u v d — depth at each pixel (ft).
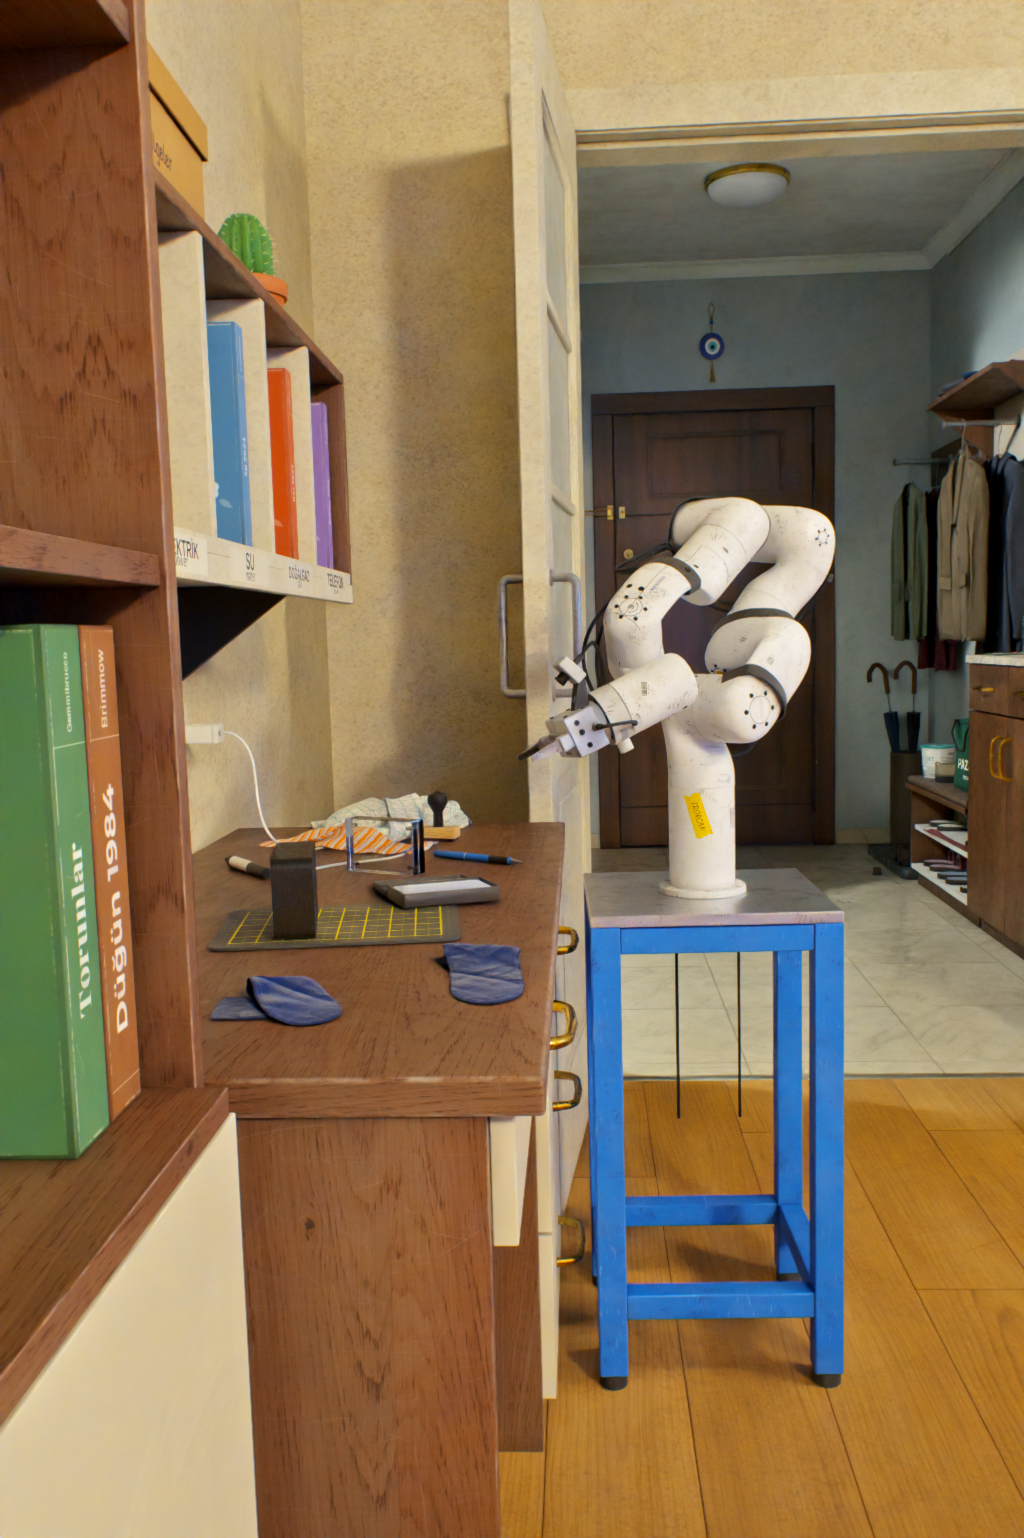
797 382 19.489
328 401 5.851
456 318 8.969
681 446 19.684
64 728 2.139
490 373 8.998
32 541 1.835
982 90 8.584
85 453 2.378
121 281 2.340
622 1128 5.591
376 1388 2.825
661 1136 8.623
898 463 18.188
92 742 2.263
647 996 11.980
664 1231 7.248
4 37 2.257
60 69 2.305
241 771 6.857
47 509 2.393
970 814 14.039
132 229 2.329
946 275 18.439
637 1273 6.779
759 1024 11.030
